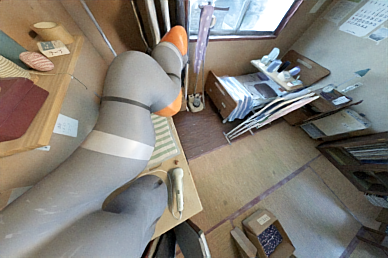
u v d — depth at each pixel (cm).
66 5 61.1
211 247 90.9
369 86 120.7
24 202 10.7
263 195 117.6
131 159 15.7
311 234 103.6
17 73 24.3
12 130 18.3
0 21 30.8
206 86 170.0
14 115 19.0
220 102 143.4
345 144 130.7
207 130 156.3
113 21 73.7
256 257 74.4
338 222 111.6
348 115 126.6
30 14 40.2
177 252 87.0
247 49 143.9
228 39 118.1
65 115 41.5
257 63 136.8
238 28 117.5
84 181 12.4
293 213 111.4
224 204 108.9
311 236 102.7
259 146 151.5
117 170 14.3
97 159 13.2
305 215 111.7
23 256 9.8
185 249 59.5
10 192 22.3
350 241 104.0
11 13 34.1
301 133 174.4
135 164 16.4
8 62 23.2
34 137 19.8
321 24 139.5
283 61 187.0
